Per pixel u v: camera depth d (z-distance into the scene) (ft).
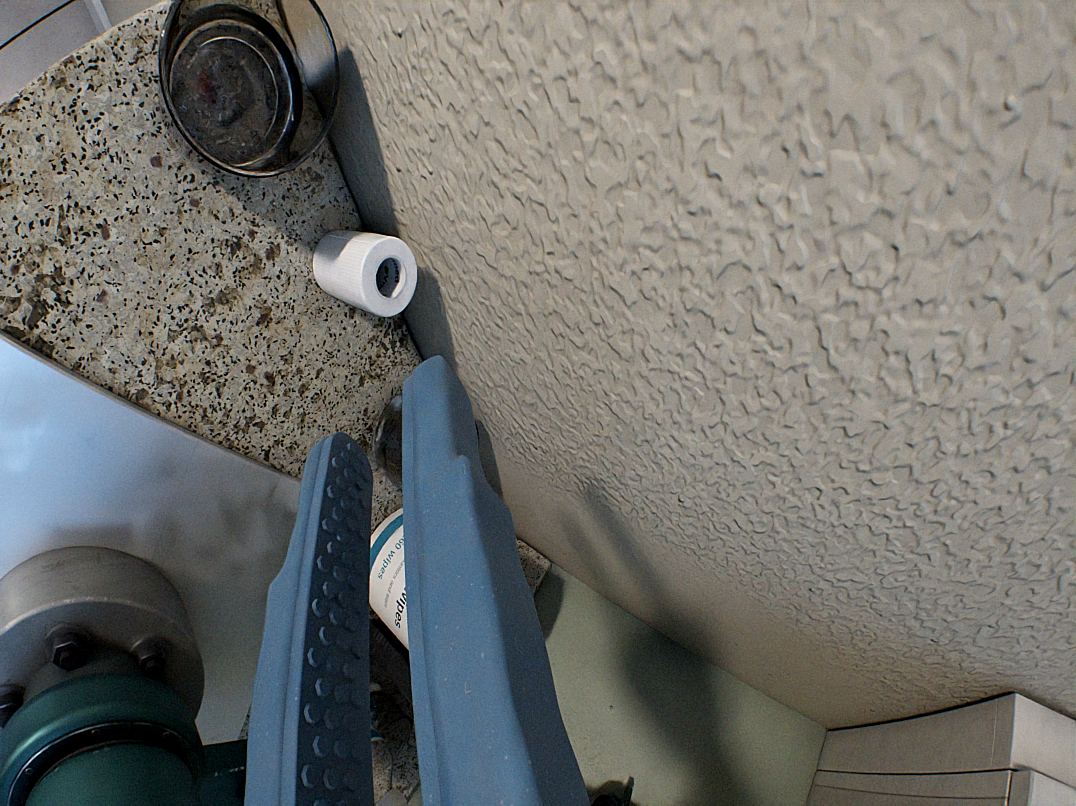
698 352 0.542
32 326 0.349
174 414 0.607
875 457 0.434
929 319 0.295
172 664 0.540
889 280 0.306
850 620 0.679
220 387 0.681
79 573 0.412
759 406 0.527
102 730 0.309
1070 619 0.278
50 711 0.260
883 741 0.792
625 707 1.430
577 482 1.091
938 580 0.455
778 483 0.594
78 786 0.236
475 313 0.853
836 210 0.307
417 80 0.513
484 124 0.506
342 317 0.896
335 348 0.905
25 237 0.308
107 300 0.451
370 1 0.449
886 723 0.821
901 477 0.419
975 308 0.252
